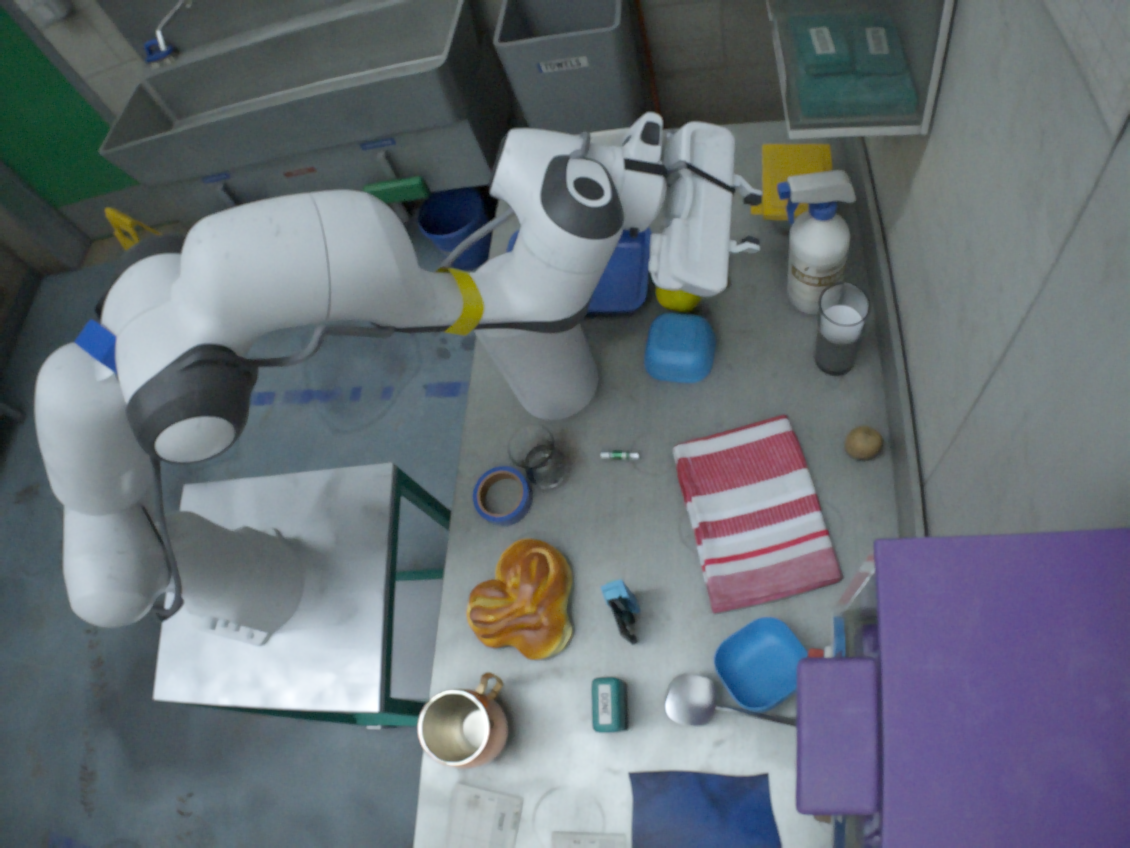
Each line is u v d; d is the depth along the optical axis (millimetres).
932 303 720
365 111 1611
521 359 876
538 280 711
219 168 1811
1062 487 410
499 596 892
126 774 1852
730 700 820
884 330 915
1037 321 443
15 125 2283
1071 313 388
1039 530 447
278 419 2264
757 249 823
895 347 864
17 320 2866
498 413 1058
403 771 1705
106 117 2085
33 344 2808
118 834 1773
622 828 782
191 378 515
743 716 808
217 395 528
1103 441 353
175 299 539
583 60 1565
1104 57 298
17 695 2056
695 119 2057
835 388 955
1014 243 474
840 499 891
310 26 1711
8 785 1916
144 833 1760
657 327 1007
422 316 661
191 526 851
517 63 1584
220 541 890
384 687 961
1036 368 450
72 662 2061
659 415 998
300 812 1708
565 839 788
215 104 1942
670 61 1868
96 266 2910
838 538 871
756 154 1159
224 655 1019
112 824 1790
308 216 533
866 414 929
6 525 2393
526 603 883
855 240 1046
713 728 810
